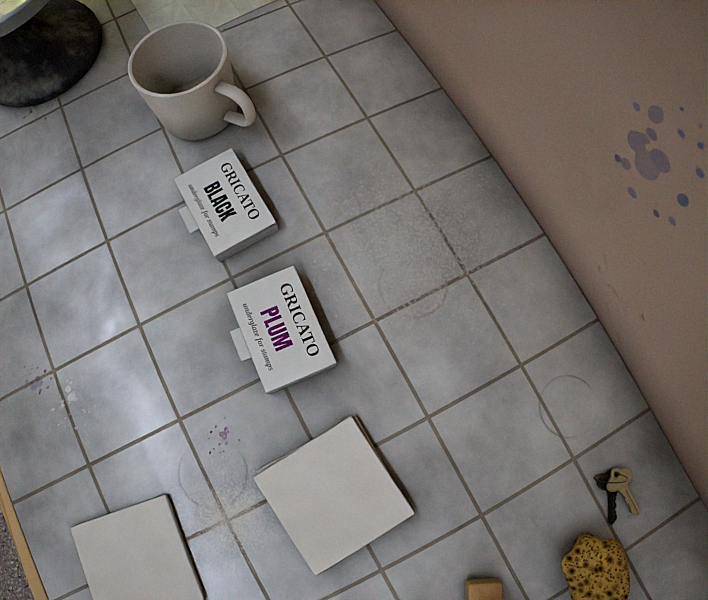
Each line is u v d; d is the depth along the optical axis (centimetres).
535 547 39.2
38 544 39.0
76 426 41.6
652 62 25.4
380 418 41.9
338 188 47.0
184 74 48.4
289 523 38.5
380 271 45.0
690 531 39.3
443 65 47.5
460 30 41.4
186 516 39.9
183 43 44.6
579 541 37.7
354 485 39.3
